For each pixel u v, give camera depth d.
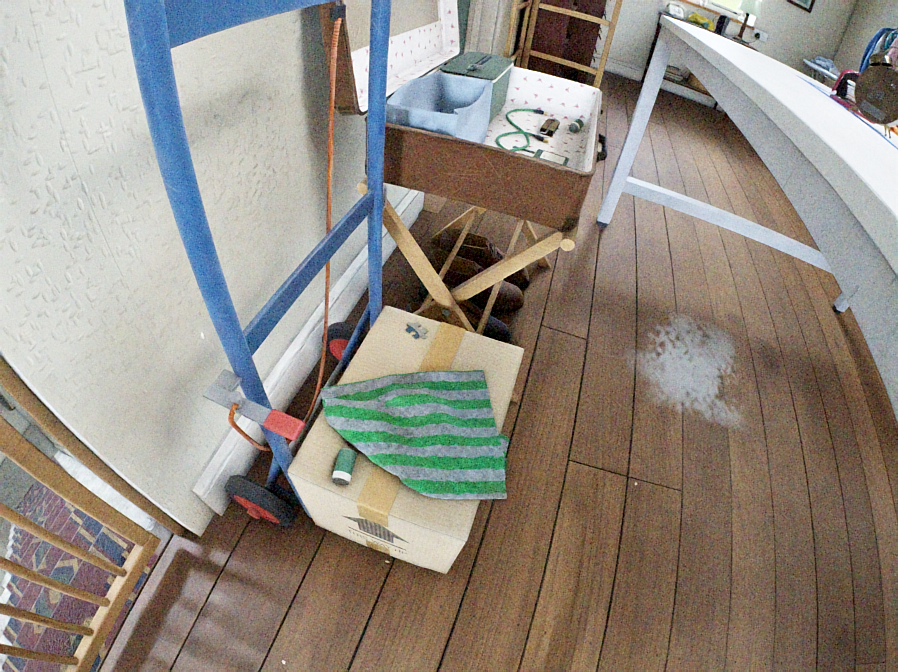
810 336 1.395
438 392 0.719
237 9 0.247
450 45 1.029
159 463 0.583
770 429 1.078
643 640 0.691
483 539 0.827
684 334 1.304
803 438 1.063
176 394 0.597
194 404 0.649
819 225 0.291
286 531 0.784
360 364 0.746
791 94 0.442
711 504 0.911
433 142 0.661
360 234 1.145
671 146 2.500
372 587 0.735
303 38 0.604
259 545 0.754
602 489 0.926
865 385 1.249
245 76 0.521
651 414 1.081
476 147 0.646
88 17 0.262
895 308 0.190
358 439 0.625
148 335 0.508
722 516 0.889
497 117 1.025
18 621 0.817
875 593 0.711
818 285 1.664
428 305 0.969
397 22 0.771
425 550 0.660
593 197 1.829
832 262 0.267
